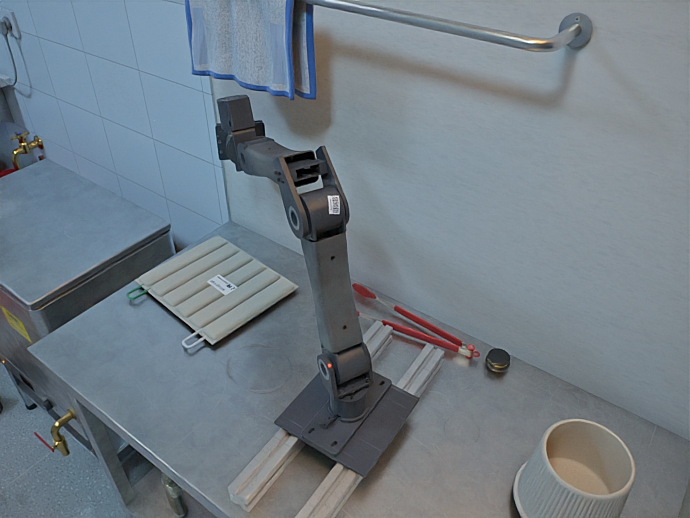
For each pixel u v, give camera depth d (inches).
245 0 38.57
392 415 39.47
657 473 38.04
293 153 34.53
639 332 39.18
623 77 31.60
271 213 57.62
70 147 76.92
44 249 55.87
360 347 36.75
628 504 36.28
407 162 43.93
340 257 34.33
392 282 51.94
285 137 50.72
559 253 39.89
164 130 61.15
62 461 74.84
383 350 46.71
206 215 64.69
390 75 40.84
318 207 32.38
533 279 42.36
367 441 37.80
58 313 52.30
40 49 68.54
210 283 51.55
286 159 35.92
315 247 33.19
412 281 50.29
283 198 33.72
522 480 35.42
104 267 54.97
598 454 35.44
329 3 35.15
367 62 41.45
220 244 56.41
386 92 41.79
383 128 43.65
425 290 49.88
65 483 72.35
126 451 69.91
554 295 41.94
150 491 63.53
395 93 41.37
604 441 34.45
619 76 31.70
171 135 60.83
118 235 57.88
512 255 42.41
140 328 48.27
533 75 34.63
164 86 57.18
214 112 54.63
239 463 38.37
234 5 39.19
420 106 40.65
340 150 47.52
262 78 41.27
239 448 39.29
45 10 63.45
